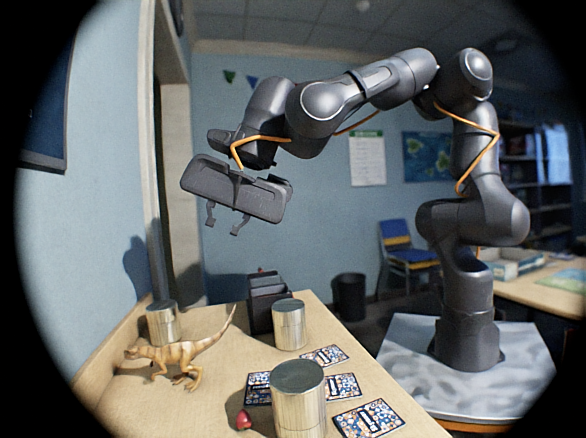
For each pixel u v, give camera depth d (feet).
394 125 9.543
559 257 4.556
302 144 1.545
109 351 1.512
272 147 1.609
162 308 1.930
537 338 1.946
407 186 9.773
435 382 1.686
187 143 6.218
